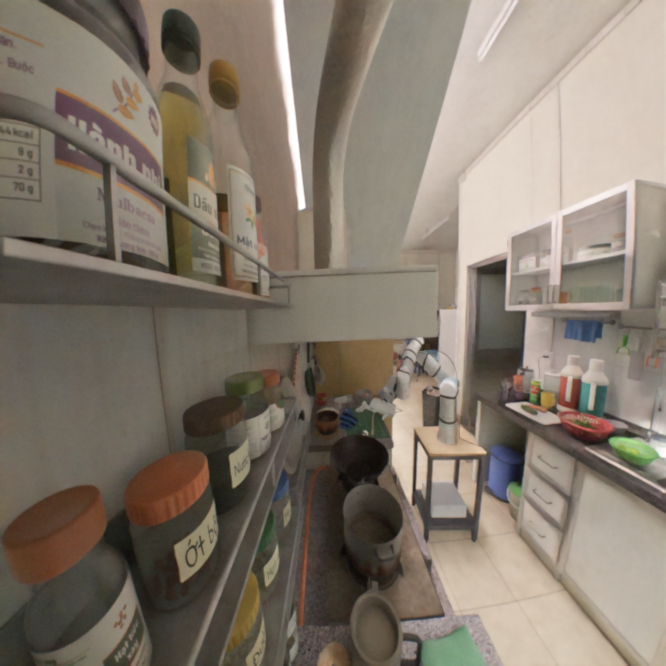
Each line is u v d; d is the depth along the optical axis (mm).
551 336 1663
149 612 122
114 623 80
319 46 805
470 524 1448
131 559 154
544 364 1712
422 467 2259
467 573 1265
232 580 145
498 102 1740
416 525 899
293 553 317
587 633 871
